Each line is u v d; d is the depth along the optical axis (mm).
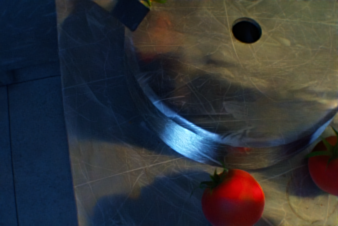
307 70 416
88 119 467
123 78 482
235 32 503
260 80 411
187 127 398
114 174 450
